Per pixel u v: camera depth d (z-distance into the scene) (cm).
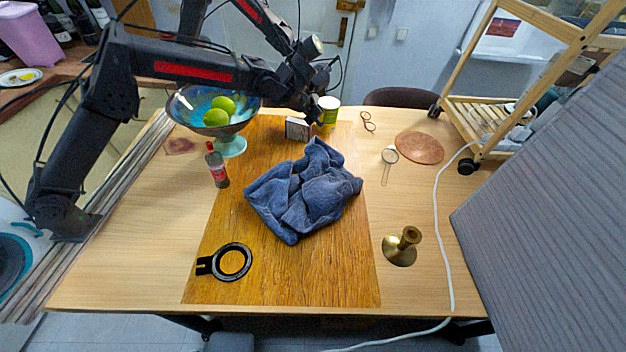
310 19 147.4
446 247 59.7
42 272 46.9
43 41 115.5
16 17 103.2
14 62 121.7
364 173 73.5
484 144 72.8
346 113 93.6
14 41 109.5
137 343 123.8
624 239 29.8
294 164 69.9
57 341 121.3
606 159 31.9
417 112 98.8
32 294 43.4
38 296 43.3
